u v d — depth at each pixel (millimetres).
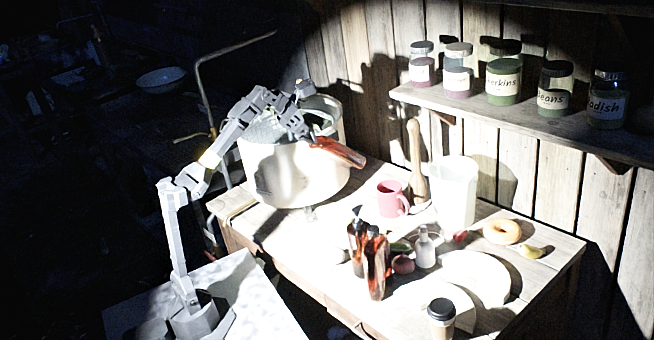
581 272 1548
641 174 1274
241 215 1809
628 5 933
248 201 1877
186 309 1397
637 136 1113
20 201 3833
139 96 2835
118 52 3513
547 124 1214
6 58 4102
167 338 1397
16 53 4060
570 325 1610
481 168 1663
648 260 1366
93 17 3911
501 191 1643
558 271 1365
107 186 3821
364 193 1806
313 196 1676
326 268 1513
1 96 4029
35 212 3665
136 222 3085
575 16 1219
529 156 1501
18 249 3301
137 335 1399
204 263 2558
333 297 1439
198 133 1893
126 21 3427
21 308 2814
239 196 1915
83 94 2918
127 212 3221
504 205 1660
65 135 4607
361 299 1389
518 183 1576
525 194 1575
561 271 1378
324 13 1897
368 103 1943
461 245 1506
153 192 2873
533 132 1206
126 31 3513
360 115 2012
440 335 1201
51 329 2640
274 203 1701
